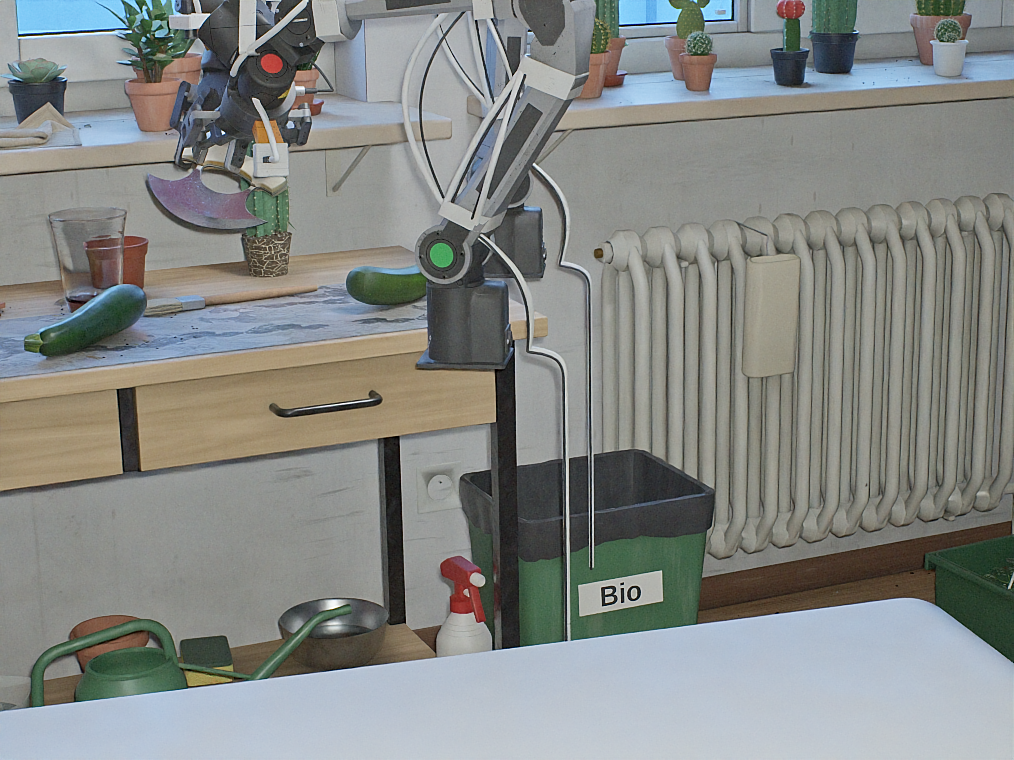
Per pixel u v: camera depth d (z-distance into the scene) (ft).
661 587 8.906
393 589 9.155
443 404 7.508
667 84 10.126
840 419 10.504
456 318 6.733
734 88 9.906
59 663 9.668
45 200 9.099
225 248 9.511
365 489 10.125
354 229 9.760
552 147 9.689
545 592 8.669
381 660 8.794
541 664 3.310
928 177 11.097
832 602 11.240
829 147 10.780
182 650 8.678
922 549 11.694
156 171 9.282
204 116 7.046
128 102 9.608
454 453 10.285
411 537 10.300
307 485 9.987
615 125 9.305
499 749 2.996
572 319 10.381
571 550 8.640
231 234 9.507
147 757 2.987
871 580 11.568
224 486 9.803
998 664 3.278
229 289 8.084
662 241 9.952
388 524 9.064
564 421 6.874
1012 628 9.886
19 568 9.469
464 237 6.605
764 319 9.969
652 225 10.443
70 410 6.916
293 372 7.227
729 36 10.883
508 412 7.638
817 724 3.060
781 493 10.709
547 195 10.149
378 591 10.296
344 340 7.186
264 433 7.237
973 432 10.966
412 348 7.298
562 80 6.392
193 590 9.868
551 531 8.562
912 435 11.211
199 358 6.971
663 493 9.315
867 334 10.448
